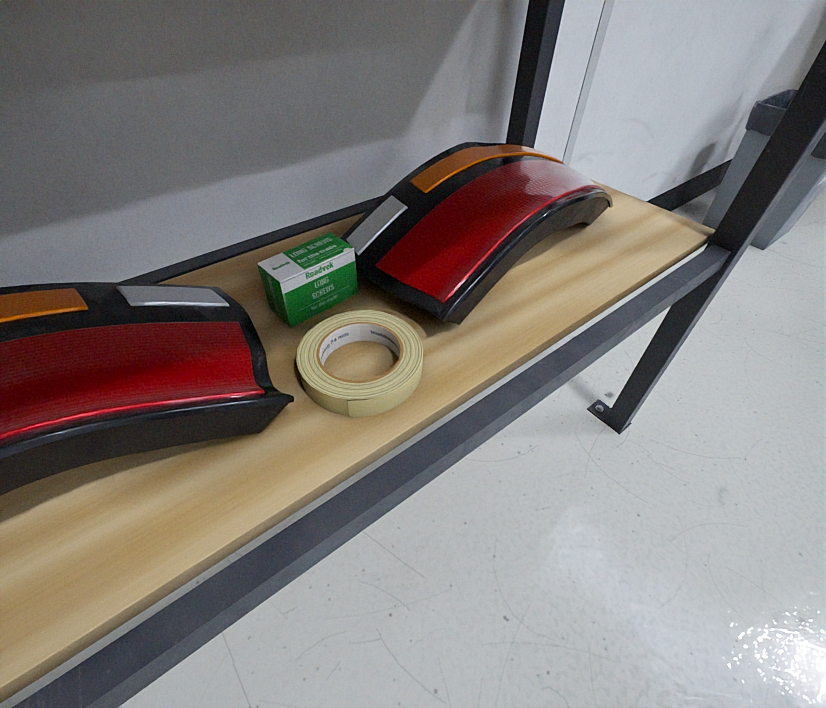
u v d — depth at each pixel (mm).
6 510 313
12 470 250
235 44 483
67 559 290
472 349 438
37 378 284
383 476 341
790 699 589
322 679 601
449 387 402
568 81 858
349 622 651
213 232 593
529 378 416
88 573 284
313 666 611
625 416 865
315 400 384
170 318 374
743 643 636
